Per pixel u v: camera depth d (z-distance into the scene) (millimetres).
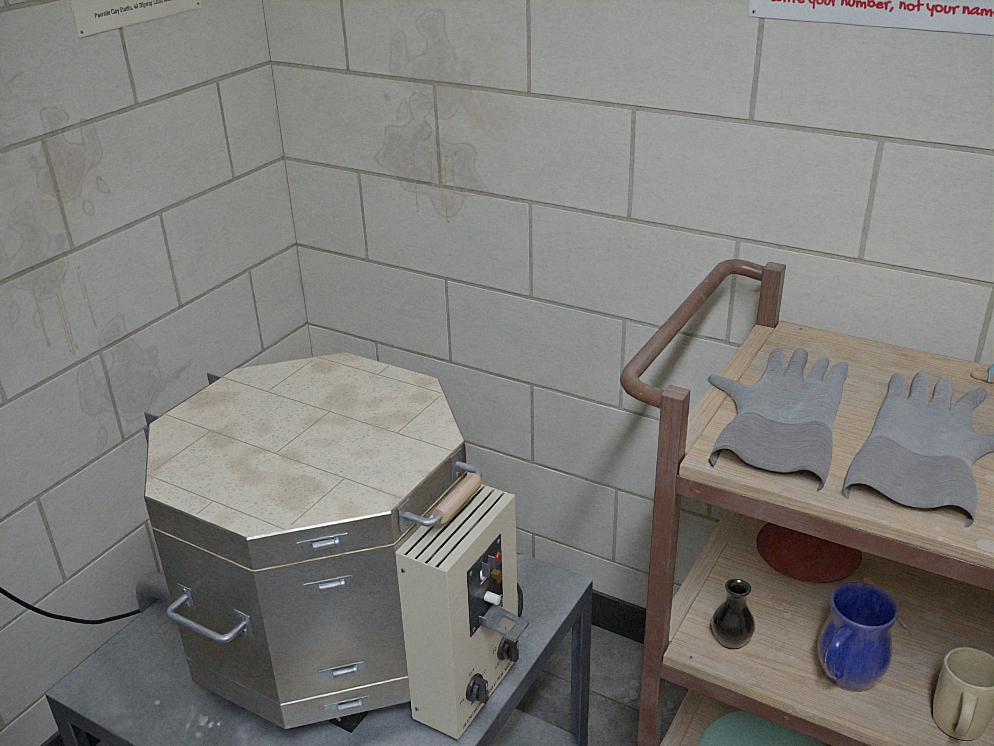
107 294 1788
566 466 2102
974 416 1365
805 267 1624
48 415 1739
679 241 1720
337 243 2142
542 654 1486
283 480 1239
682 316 1432
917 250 1520
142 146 1777
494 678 1394
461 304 2042
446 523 1256
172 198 1867
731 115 1570
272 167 2085
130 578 2010
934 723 1348
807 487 1239
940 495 1184
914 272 1540
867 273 1576
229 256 2037
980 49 1352
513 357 2036
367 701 1324
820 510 1210
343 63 1911
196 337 2010
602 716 2050
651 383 1889
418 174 1943
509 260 1926
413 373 1458
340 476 1242
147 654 1498
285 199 2145
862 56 1432
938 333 1563
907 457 1260
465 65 1775
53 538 1816
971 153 1418
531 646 1489
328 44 1908
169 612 1250
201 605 1273
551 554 2251
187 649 1350
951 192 1456
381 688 1321
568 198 1794
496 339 2037
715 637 1495
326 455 1283
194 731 1371
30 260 1634
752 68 1520
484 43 1735
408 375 1453
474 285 2004
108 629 1991
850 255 1577
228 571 1199
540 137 1765
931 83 1402
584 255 1833
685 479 1293
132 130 1750
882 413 1338
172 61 1790
